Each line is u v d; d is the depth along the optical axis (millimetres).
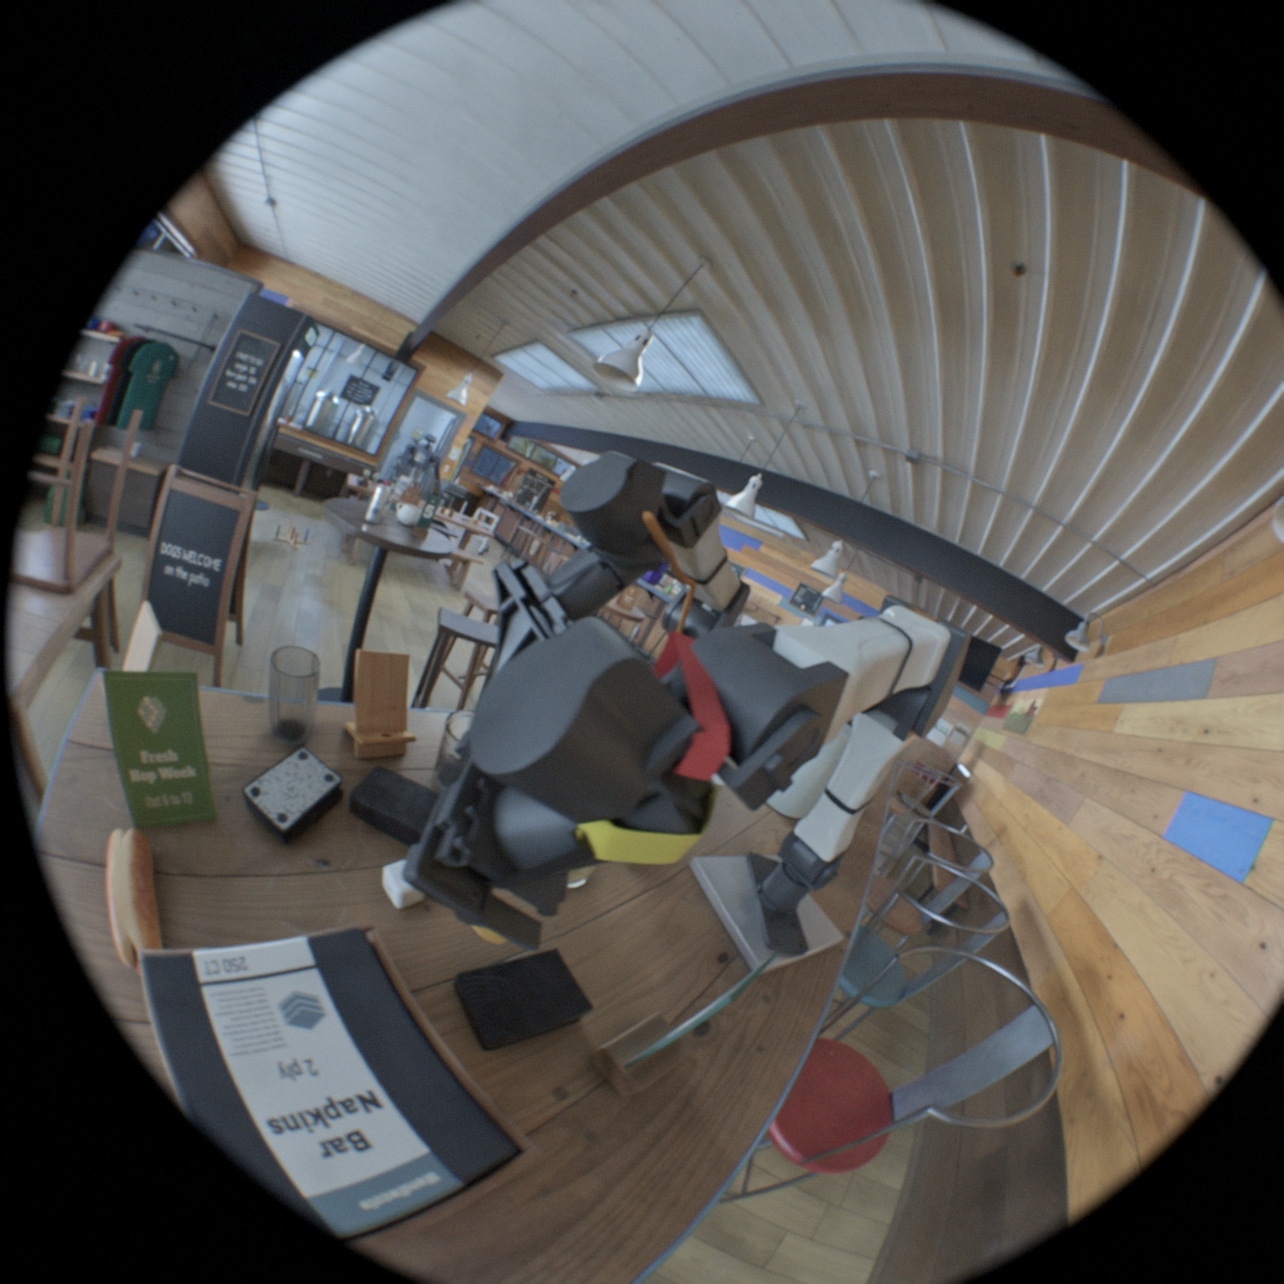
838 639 225
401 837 295
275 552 2061
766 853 655
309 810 220
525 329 3261
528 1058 170
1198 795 499
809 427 3061
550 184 1014
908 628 270
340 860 225
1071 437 1180
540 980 228
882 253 971
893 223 774
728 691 178
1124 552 1455
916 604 6150
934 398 1749
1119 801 1051
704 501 344
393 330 3389
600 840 159
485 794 183
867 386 2032
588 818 135
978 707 5515
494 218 1340
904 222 740
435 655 1490
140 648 97
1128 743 1193
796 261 1276
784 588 7809
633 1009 262
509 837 170
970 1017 1014
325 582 2319
